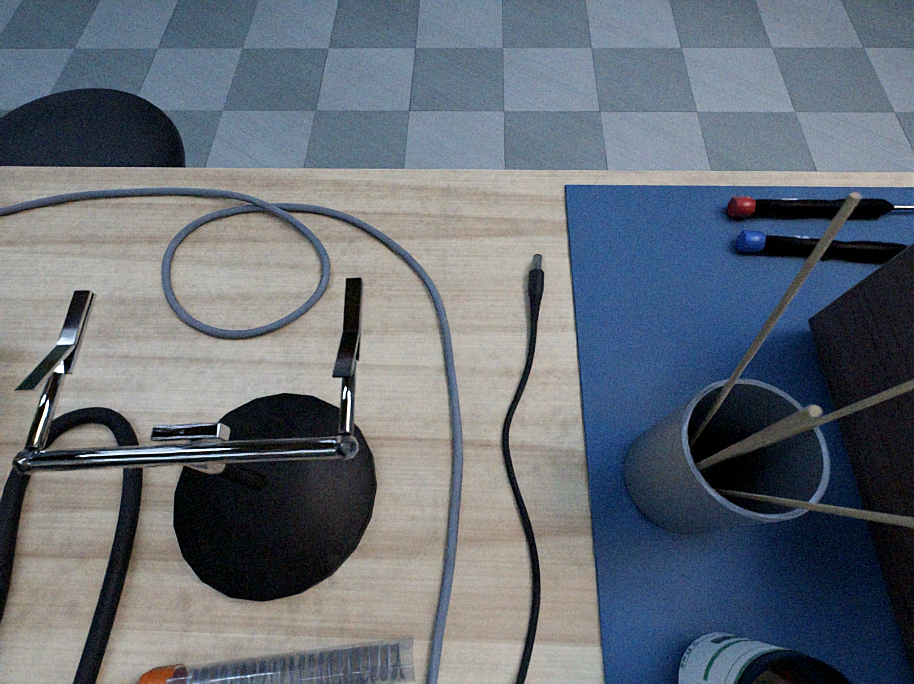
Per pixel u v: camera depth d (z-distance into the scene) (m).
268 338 0.267
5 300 0.281
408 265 0.285
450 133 1.552
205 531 0.213
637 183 0.307
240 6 1.846
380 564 0.219
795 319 0.263
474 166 1.493
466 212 0.300
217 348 0.266
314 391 0.254
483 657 0.204
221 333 0.265
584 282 0.275
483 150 1.519
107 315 0.276
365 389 0.254
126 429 0.241
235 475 0.183
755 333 0.260
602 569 0.215
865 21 1.735
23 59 1.745
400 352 0.262
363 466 0.228
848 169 1.457
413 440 0.242
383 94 1.632
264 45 1.749
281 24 1.796
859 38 1.699
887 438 0.203
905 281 0.196
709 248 0.283
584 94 1.612
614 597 0.210
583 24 1.761
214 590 0.217
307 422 0.233
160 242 0.296
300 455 0.154
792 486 0.176
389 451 0.240
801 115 1.552
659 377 0.251
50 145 0.716
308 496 0.213
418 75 1.666
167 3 1.863
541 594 0.213
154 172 0.319
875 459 0.209
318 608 0.213
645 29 1.742
